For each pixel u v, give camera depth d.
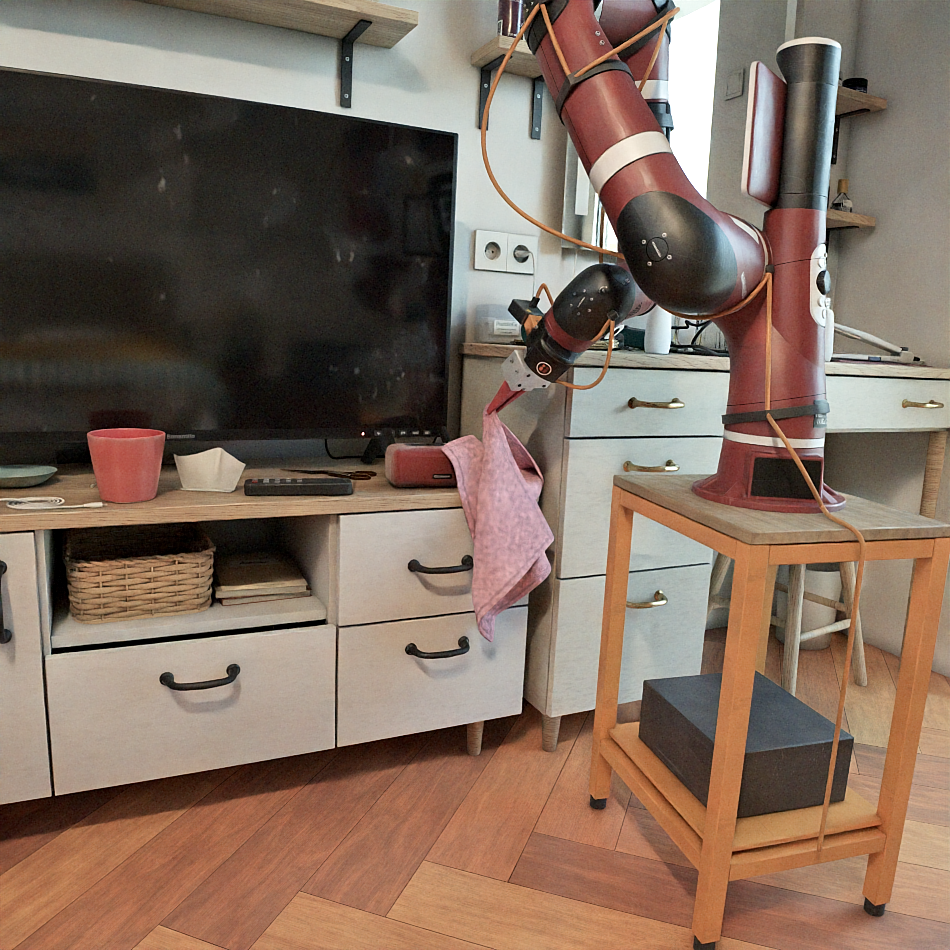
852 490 2.187
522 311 1.256
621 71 0.974
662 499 1.109
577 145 1.001
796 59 1.001
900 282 2.029
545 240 1.790
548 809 1.329
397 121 1.598
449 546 1.327
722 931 1.055
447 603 1.344
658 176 0.937
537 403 1.460
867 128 2.093
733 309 1.033
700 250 0.926
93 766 1.131
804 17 2.010
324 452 1.650
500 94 1.684
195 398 1.313
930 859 1.219
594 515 1.421
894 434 2.063
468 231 1.706
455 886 1.127
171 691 1.164
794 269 1.035
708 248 0.928
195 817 1.254
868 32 2.072
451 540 1.327
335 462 1.558
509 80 1.687
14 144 1.137
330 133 1.335
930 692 1.849
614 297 1.118
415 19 1.427
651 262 0.946
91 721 1.120
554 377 1.204
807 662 2.008
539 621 1.478
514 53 1.558
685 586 1.546
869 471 2.135
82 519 1.070
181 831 1.215
